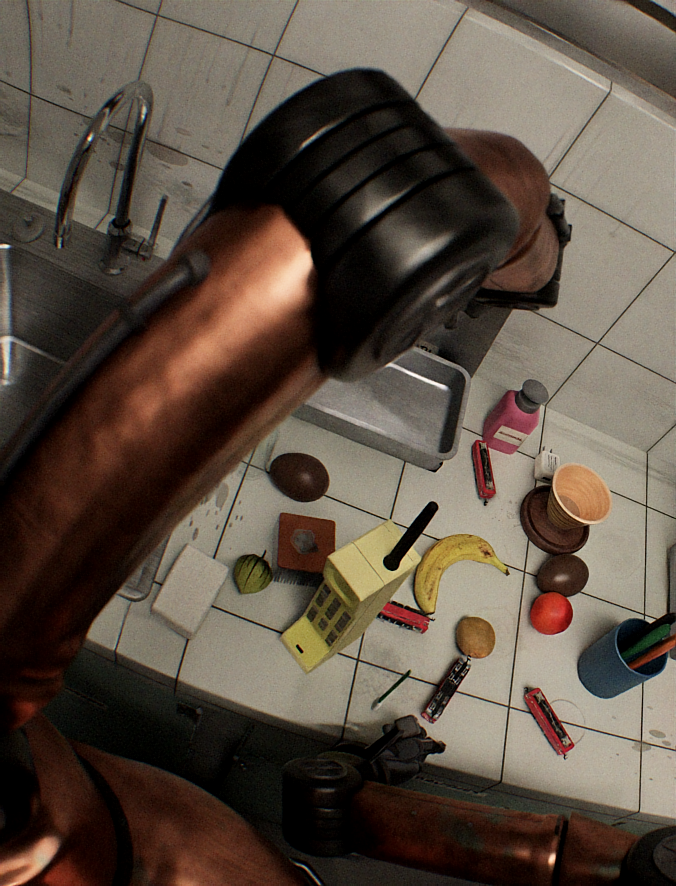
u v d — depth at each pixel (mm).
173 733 928
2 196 837
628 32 839
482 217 253
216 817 437
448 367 1130
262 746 900
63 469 215
